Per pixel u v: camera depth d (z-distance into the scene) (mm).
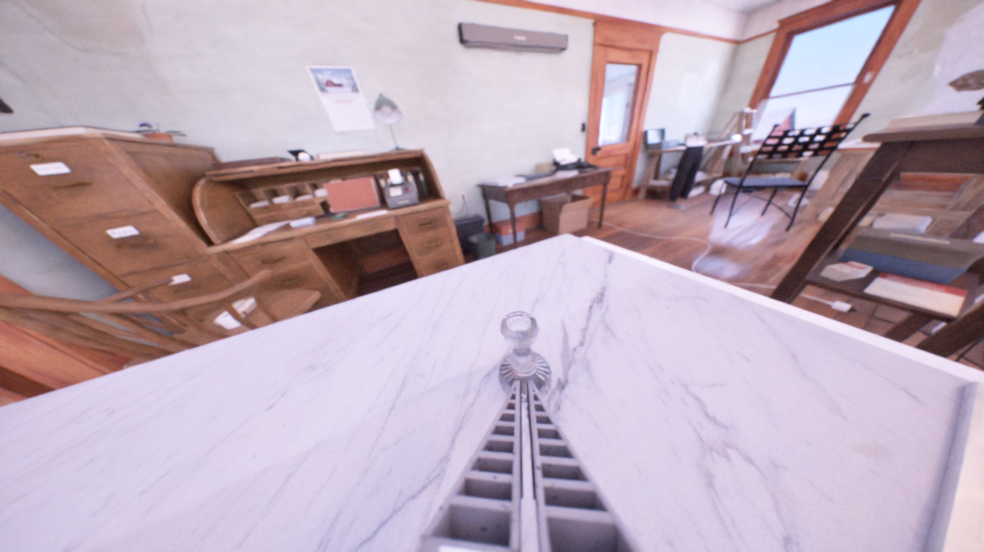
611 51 2215
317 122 1474
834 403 187
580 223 2401
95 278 972
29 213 758
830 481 146
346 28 1346
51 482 197
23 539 161
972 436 148
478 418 213
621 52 2270
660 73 2626
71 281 897
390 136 1695
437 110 1761
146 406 266
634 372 237
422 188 1672
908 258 667
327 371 287
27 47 920
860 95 2388
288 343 346
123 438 231
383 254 2050
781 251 1544
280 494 176
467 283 451
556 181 1780
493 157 2144
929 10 1943
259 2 1158
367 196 1371
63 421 257
